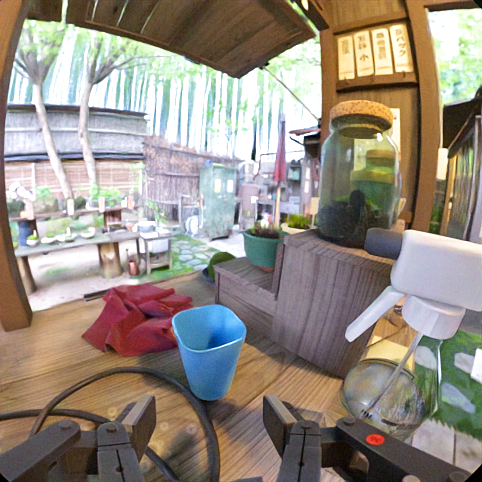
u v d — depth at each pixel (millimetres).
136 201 3563
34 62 1833
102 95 4571
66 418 121
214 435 137
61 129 2957
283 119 2578
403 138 625
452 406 570
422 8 341
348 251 193
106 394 165
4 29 96
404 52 501
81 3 373
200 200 3807
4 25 93
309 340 241
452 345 1021
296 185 4587
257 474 106
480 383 612
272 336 289
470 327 1096
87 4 389
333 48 699
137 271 2242
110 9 459
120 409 152
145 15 546
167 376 201
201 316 209
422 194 581
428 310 72
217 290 374
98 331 251
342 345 206
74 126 3168
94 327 257
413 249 78
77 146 3360
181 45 792
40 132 2695
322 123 836
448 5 271
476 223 1052
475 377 659
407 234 83
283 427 66
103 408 147
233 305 348
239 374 225
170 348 258
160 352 249
